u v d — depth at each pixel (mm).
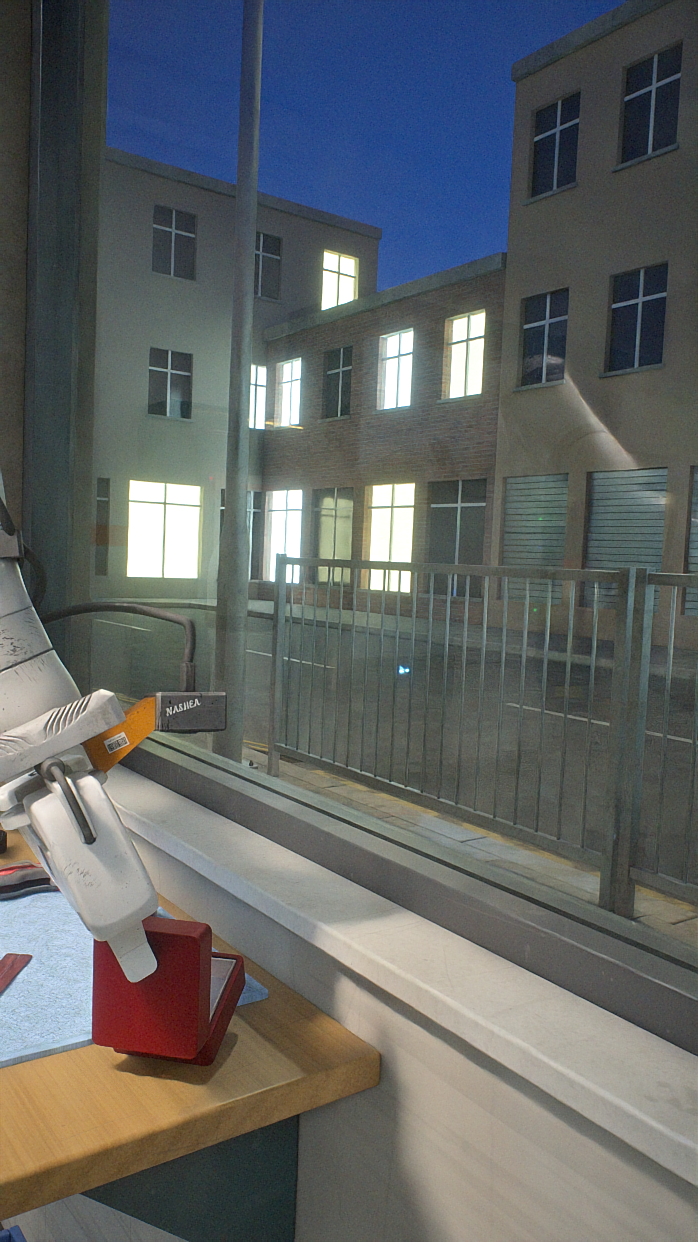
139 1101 535
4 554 523
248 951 742
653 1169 442
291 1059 587
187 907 827
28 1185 472
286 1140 674
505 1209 518
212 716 572
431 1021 567
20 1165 476
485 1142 531
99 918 461
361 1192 624
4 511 522
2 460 1339
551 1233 492
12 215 1322
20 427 1350
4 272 1321
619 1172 457
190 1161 630
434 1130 566
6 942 731
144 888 471
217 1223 646
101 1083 552
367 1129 619
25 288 1339
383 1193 605
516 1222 512
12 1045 581
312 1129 671
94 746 553
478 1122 535
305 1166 678
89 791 475
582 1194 475
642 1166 446
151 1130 511
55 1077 556
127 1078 558
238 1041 606
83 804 460
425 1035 572
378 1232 610
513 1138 513
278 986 686
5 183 1313
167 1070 569
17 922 771
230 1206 651
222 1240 649
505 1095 518
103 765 554
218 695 575
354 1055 595
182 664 581
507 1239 517
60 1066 568
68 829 464
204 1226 640
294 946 689
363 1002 622
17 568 541
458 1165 549
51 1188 479
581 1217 476
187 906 827
